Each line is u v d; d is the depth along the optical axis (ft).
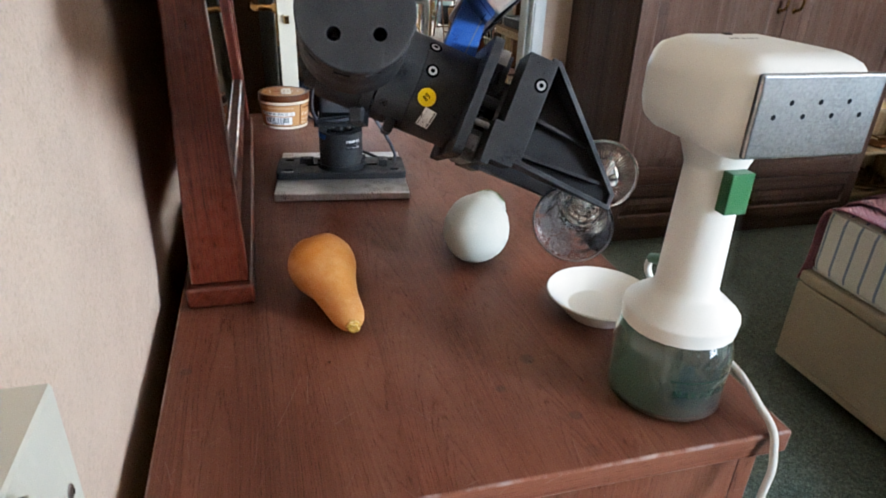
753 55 1.197
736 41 1.317
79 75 1.412
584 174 1.321
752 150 1.198
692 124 1.305
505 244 2.587
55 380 1.107
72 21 1.395
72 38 1.384
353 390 1.724
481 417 1.647
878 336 5.450
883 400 5.455
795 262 9.019
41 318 1.068
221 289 2.051
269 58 8.704
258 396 1.687
